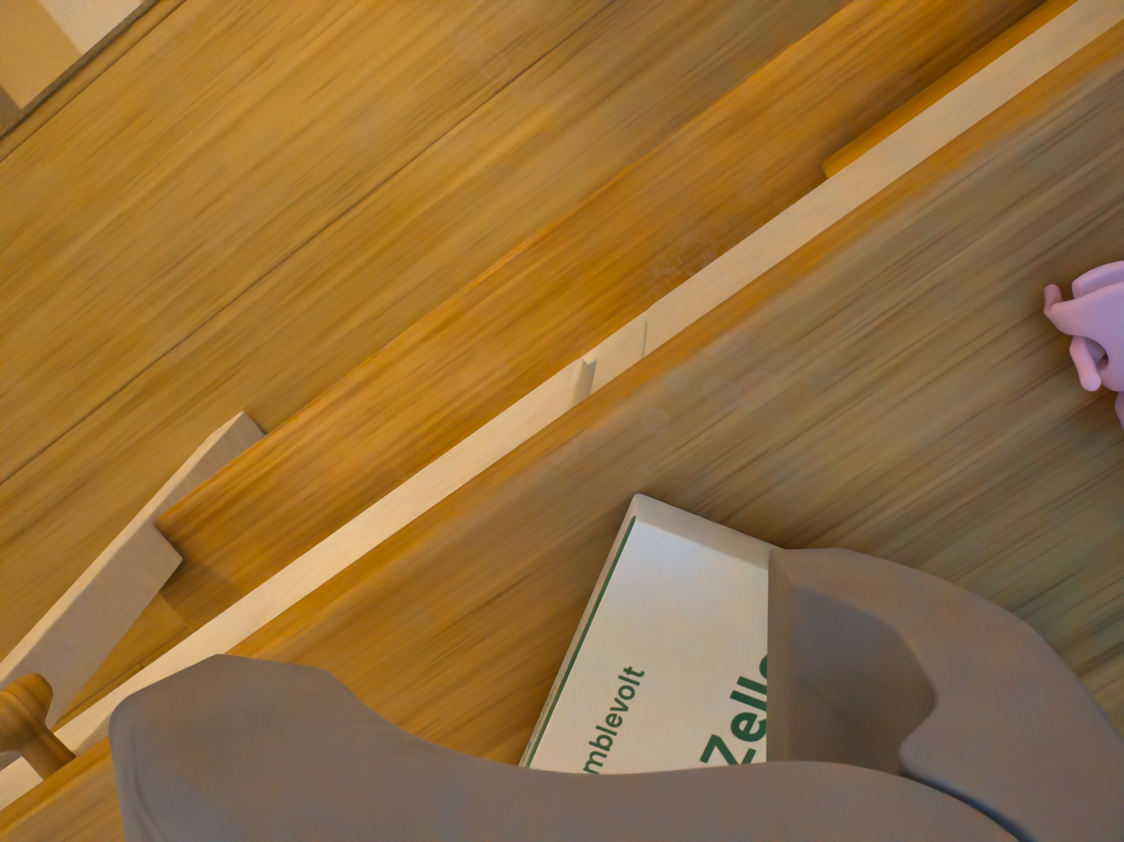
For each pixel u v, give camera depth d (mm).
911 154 392
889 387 295
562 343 896
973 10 815
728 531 303
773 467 302
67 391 1171
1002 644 166
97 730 471
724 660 299
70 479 1197
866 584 193
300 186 1102
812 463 301
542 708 325
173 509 952
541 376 904
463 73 1066
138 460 1187
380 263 1118
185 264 1129
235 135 1092
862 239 286
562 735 308
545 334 895
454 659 322
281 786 144
